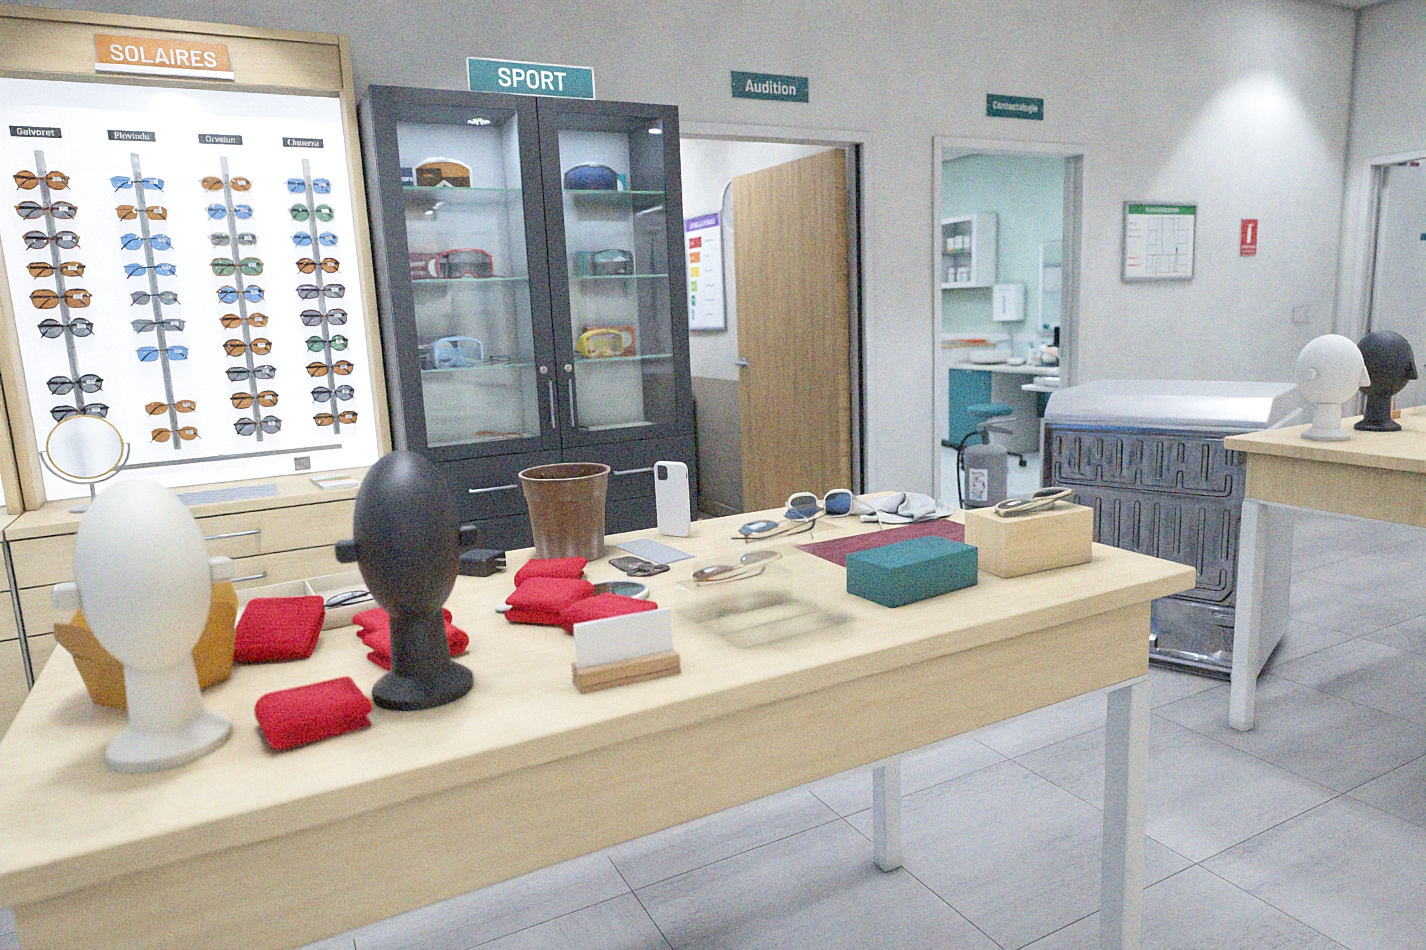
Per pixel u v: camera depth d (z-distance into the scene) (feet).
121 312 8.937
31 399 8.701
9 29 7.961
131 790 2.887
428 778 2.989
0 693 7.825
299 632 3.963
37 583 7.839
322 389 9.746
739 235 15.441
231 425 9.512
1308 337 18.178
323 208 9.504
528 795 3.310
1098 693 4.703
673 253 10.132
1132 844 5.000
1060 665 4.539
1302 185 17.424
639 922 6.640
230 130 9.149
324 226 9.659
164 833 2.651
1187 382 11.638
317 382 9.835
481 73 9.000
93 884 2.591
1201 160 16.012
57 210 8.475
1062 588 4.475
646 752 3.513
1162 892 6.728
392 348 9.152
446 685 3.456
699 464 19.877
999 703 4.375
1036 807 7.911
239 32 8.714
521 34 10.423
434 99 8.773
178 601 2.912
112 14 8.247
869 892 6.868
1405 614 12.086
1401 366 8.498
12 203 8.434
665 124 9.883
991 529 4.720
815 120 12.341
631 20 10.989
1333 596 12.893
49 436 8.160
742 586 4.723
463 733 3.185
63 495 8.922
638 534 5.912
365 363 10.032
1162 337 16.174
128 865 2.617
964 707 4.271
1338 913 6.425
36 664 7.916
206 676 3.683
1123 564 4.825
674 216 10.077
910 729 4.132
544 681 3.607
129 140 8.762
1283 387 10.621
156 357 8.988
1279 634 11.026
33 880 2.513
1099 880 6.895
